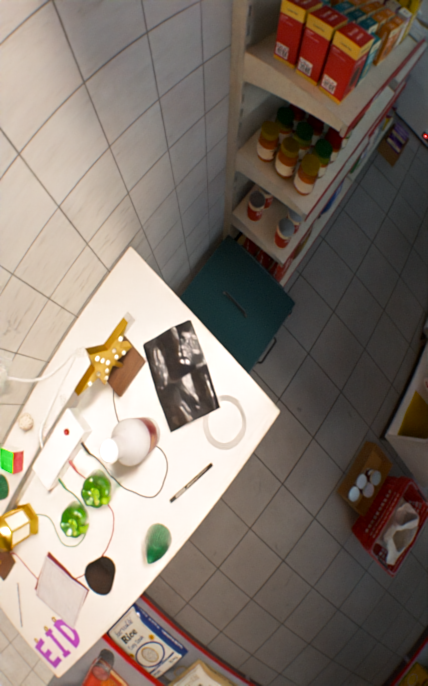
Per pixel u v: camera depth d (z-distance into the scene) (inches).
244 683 49.31
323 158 29.61
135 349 28.26
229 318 49.45
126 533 26.83
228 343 48.95
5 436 28.26
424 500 47.58
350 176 64.11
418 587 55.44
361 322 64.98
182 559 59.19
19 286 19.37
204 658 50.65
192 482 27.28
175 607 57.57
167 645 47.80
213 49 19.55
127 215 27.07
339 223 68.23
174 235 39.07
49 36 9.01
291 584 57.79
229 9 16.72
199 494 27.28
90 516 27.06
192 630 56.65
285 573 58.22
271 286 50.02
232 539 59.63
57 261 22.04
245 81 24.26
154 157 24.56
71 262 23.85
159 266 41.21
